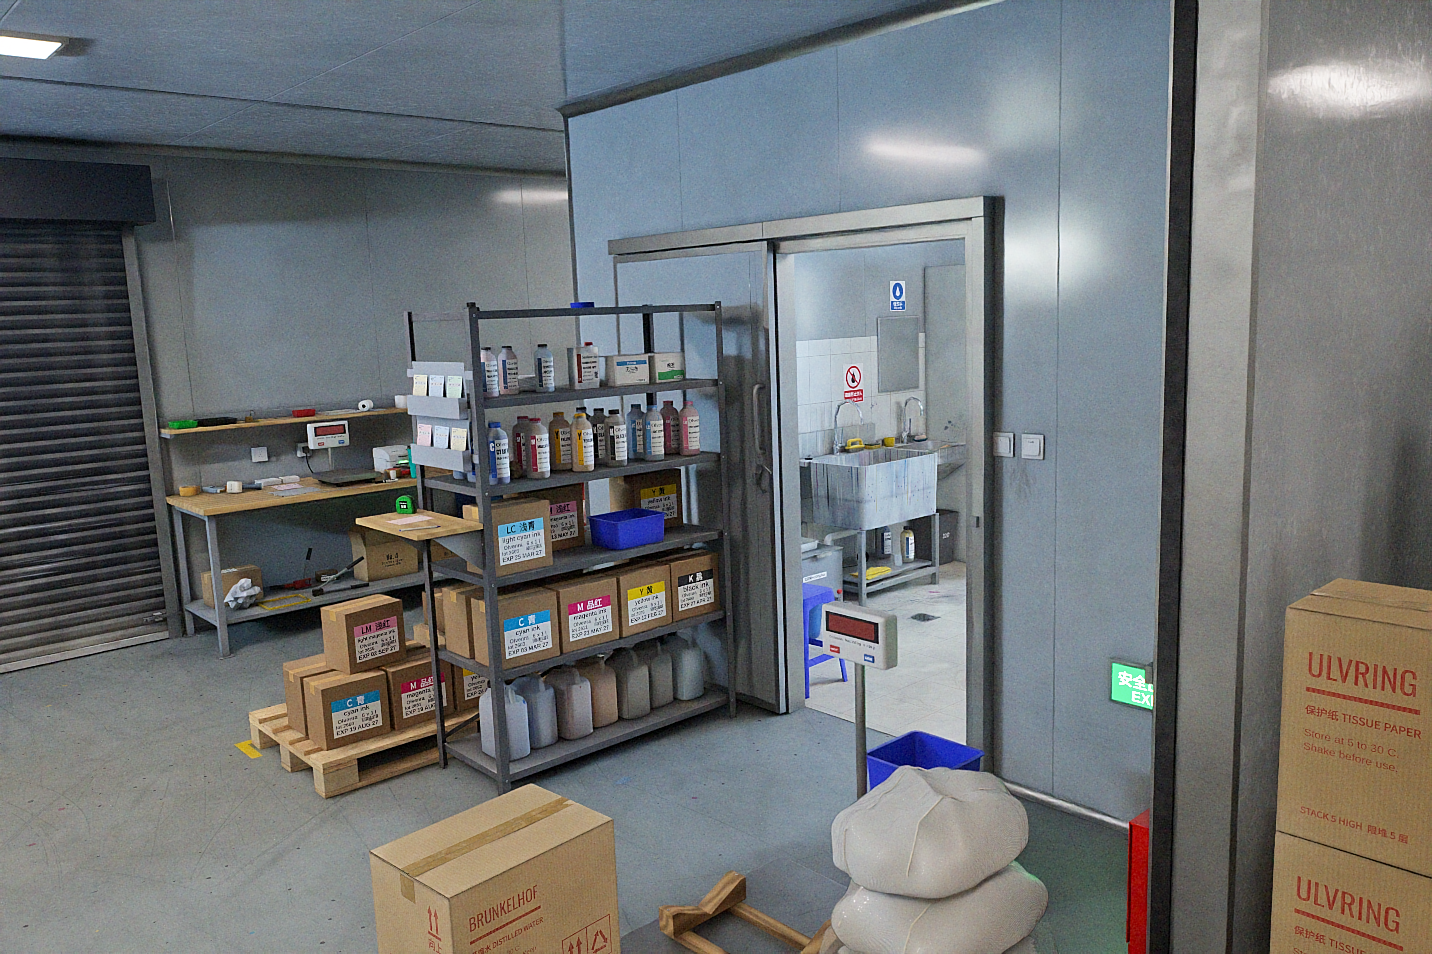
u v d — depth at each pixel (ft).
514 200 25.717
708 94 15.742
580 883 7.325
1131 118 11.181
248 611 20.534
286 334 22.436
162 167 20.604
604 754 14.898
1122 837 12.095
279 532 22.706
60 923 11.130
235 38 13.105
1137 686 11.870
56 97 16.005
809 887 10.670
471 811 7.690
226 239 21.487
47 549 19.773
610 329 18.213
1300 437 7.253
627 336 17.596
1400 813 5.583
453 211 24.694
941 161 12.951
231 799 13.909
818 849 12.076
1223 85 6.461
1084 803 12.646
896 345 24.314
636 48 14.329
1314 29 6.806
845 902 7.226
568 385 15.133
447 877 6.791
